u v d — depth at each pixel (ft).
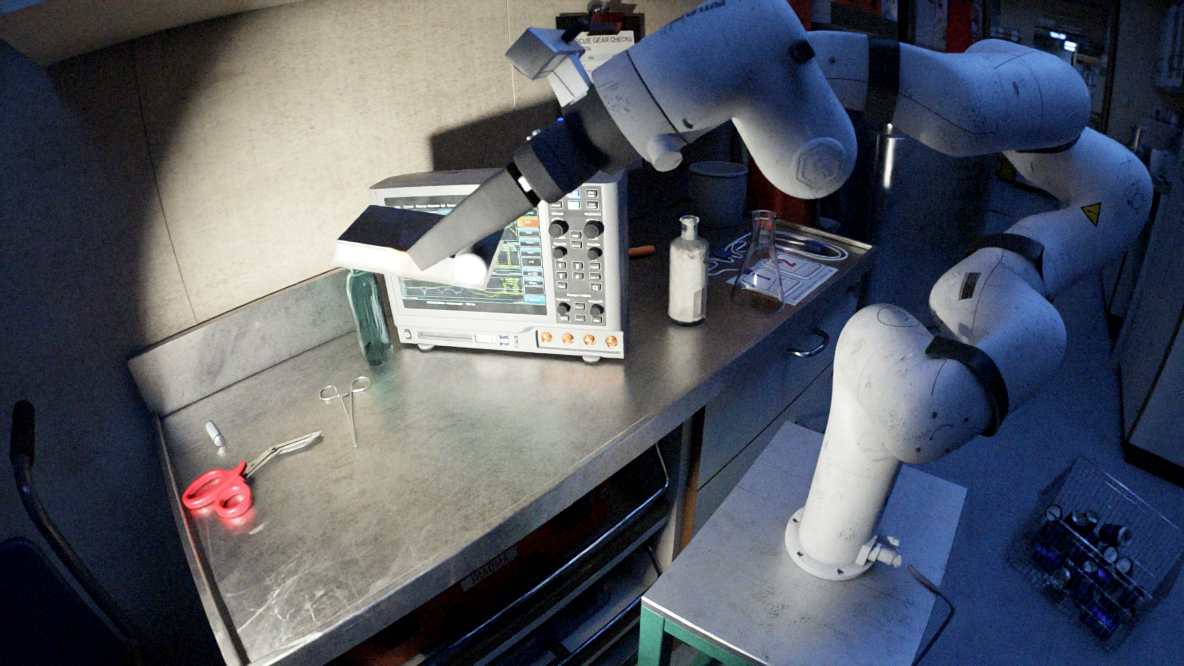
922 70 1.139
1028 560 3.634
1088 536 3.544
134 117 1.715
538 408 2.143
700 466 2.631
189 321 2.192
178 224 2.022
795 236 3.607
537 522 1.714
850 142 1.097
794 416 3.406
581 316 2.252
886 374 1.428
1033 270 1.343
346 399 2.240
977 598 3.683
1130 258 6.618
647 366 2.357
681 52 1.003
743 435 2.885
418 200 2.158
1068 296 8.395
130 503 2.149
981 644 3.298
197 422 2.108
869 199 6.578
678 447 2.580
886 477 1.700
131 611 2.227
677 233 3.741
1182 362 3.779
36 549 1.213
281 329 2.480
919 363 1.358
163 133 1.835
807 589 1.897
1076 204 1.257
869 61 1.212
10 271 1.489
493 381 2.316
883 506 1.794
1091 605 3.082
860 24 3.773
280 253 2.431
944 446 1.334
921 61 1.129
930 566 1.882
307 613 1.332
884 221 6.477
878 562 1.951
